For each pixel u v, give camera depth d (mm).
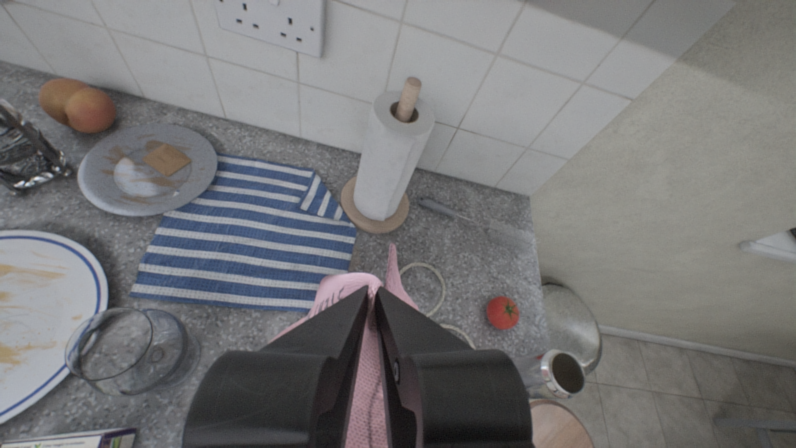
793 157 590
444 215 665
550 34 441
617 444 1427
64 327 404
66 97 495
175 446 385
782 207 712
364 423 139
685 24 414
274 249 532
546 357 448
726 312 1295
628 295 1244
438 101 554
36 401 373
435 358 59
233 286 486
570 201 770
